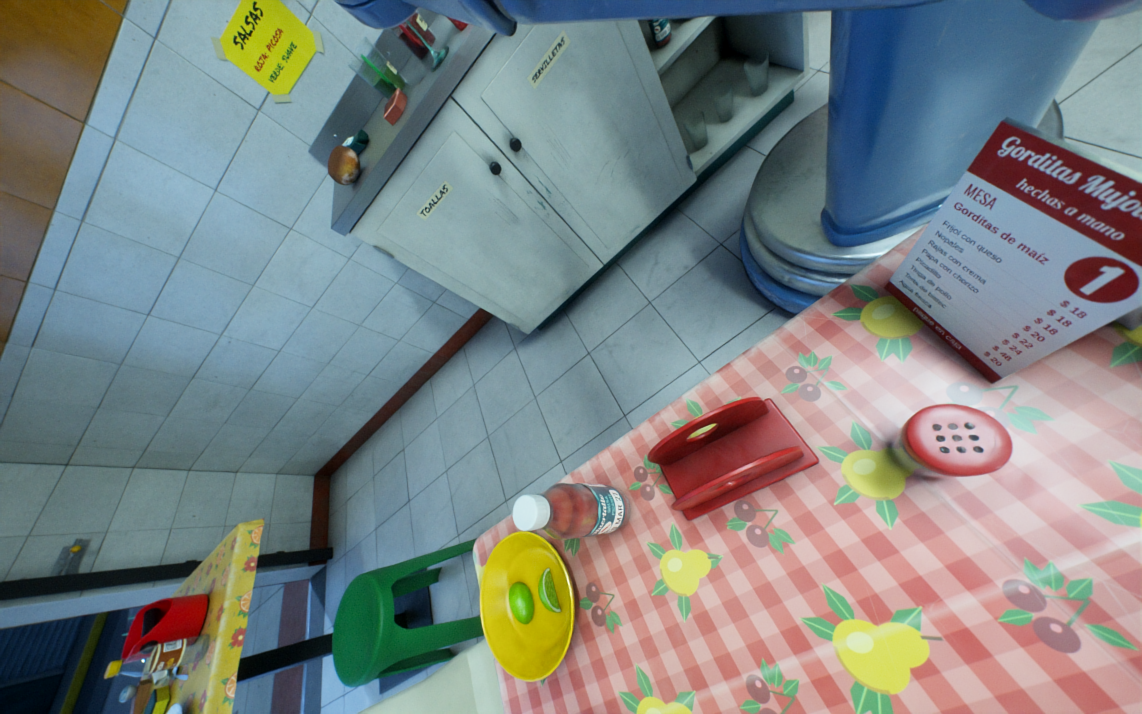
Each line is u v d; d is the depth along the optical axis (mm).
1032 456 229
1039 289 198
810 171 845
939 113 487
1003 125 181
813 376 316
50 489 1510
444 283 1171
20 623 1372
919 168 568
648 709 309
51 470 1544
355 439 2250
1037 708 200
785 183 873
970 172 205
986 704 210
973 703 213
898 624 240
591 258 1338
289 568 1955
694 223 1325
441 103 800
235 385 1615
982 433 195
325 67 970
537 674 345
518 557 429
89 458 1607
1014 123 178
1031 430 233
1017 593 216
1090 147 772
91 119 882
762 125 1266
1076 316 188
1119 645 191
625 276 1442
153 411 1554
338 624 1107
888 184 595
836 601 261
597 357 1393
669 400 1158
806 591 273
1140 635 189
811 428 304
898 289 292
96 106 870
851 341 307
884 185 597
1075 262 178
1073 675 197
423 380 2079
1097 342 229
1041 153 172
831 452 291
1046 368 238
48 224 993
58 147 895
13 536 1372
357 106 1044
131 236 1081
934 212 653
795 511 292
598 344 1411
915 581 242
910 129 506
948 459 200
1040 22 400
